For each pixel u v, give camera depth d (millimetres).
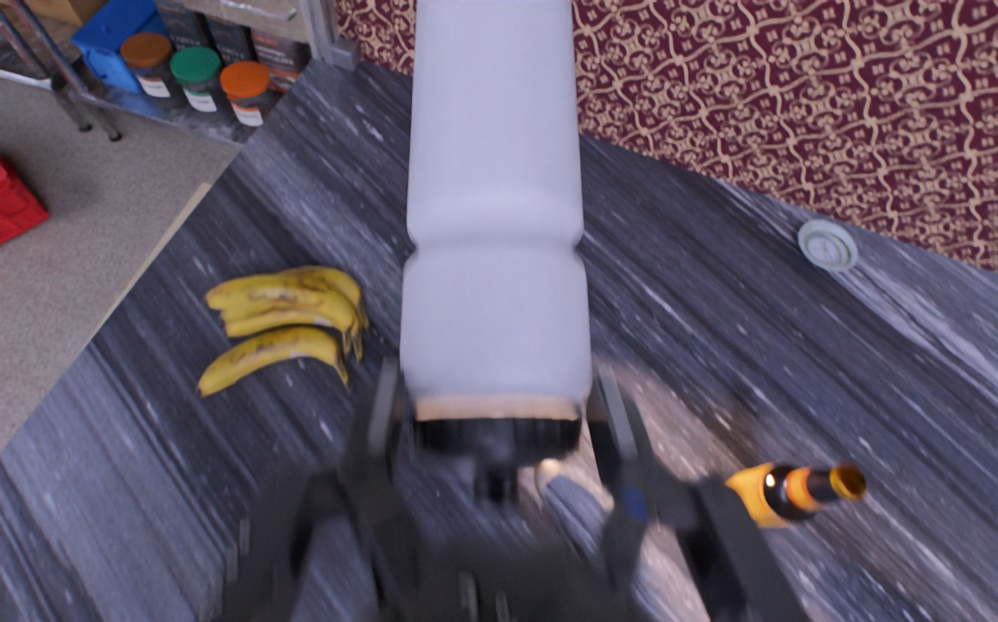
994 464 742
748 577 127
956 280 884
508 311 176
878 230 909
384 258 796
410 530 127
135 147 1918
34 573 577
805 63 720
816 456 722
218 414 671
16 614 559
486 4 212
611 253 841
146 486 626
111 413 659
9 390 1499
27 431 640
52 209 1772
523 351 173
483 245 183
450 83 207
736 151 874
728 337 793
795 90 756
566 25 231
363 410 172
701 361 770
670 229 874
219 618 113
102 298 1649
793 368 780
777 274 854
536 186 193
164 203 1824
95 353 690
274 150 868
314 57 966
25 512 602
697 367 765
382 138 902
